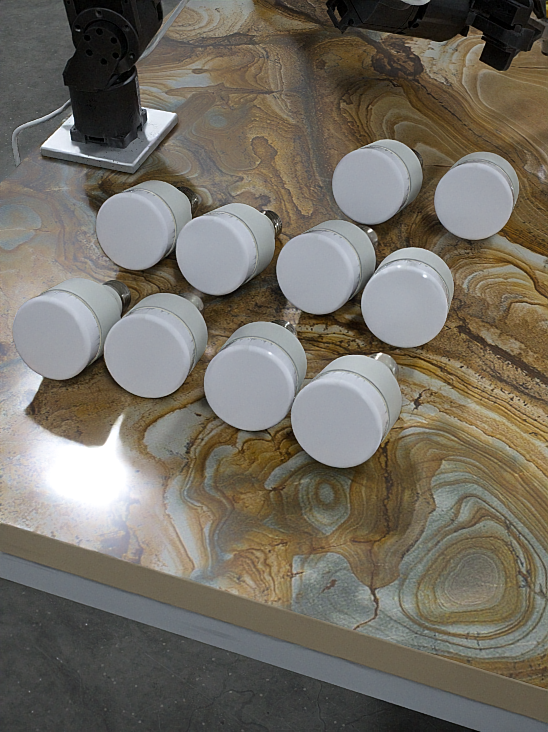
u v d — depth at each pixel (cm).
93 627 163.3
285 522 78.4
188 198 101.4
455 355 89.7
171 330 82.7
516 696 70.2
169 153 111.2
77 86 105.9
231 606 75.3
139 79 121.5
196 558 76.4
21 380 89.2
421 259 87.8
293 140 112.2
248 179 107.7
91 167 109.9
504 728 74.4
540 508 78.6
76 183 108.1
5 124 259.9
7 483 81.6
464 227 97.2
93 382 88.8
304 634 74.3
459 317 92.9
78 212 104.8
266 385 80.7
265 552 76.6
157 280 97.4
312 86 119.4
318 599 73.8
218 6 132.8
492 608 72.9
